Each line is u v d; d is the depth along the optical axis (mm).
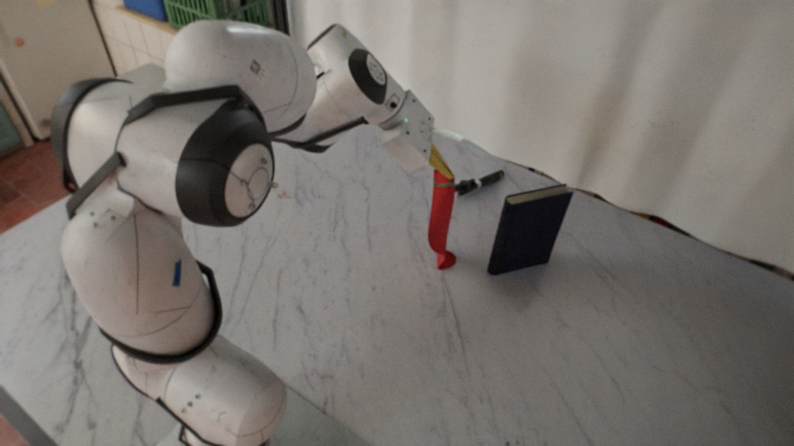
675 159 1305
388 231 1344
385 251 1293
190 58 470
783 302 1229
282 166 1518
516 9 1296
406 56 1577
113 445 917
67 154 454
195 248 1270
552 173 1533
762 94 1098
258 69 499
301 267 1243
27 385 989
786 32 1010
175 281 475
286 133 677
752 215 1257
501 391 1032
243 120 443
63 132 447
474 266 1270
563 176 1503
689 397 1038
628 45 1199
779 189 1189
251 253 1267
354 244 1305
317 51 816
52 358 1035
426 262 1273
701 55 1124
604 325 1160
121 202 444
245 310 1145
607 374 1070
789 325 1180
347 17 1652
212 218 434
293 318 1136
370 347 1092
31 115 2807
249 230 1323
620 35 1191
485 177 1476
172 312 486
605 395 1035
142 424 948
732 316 1193
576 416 1000
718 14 1060
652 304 1209
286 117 589
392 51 1623
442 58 1529
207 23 480
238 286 1192
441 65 1546
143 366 529
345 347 1089
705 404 1028
